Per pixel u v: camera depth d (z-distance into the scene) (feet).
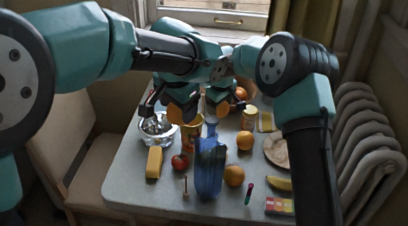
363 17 3.514
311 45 1.486
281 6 3.375
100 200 3.883
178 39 1.413
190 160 3.307
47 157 3.448
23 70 0.673
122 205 2.902
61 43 0.789
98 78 1.037
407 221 2.746
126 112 5.390
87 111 4.350
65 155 3.806
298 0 3.394
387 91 3.502
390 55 3.371
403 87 3.130
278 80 1.502
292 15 3.667
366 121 3.129
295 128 1.417
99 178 4.155
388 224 3.102
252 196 2.951
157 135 3.293
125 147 3.438
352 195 3.047
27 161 5.301
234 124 3.773
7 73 0.640
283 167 3.165
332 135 3.847
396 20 3.230
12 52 0.639
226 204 2.878
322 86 1.438
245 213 2.801
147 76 4.814
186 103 2.032
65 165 3.816
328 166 1.315
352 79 4.040
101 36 0.906
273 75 1.538
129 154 3.357
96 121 4.734
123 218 4.002
